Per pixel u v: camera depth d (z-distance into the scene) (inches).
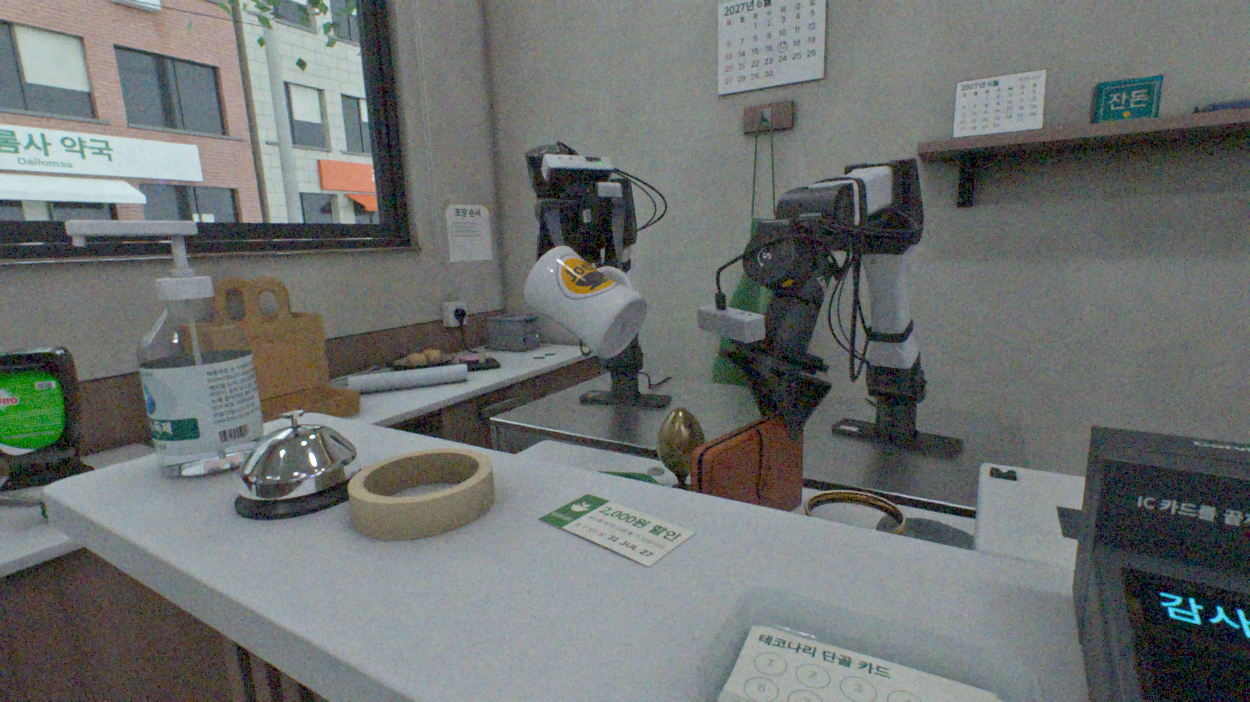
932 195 57.15
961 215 56.20
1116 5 48.00
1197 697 6.50
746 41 63.36
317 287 62.61
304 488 15.01
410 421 53.41
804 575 11.60
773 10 61.40
